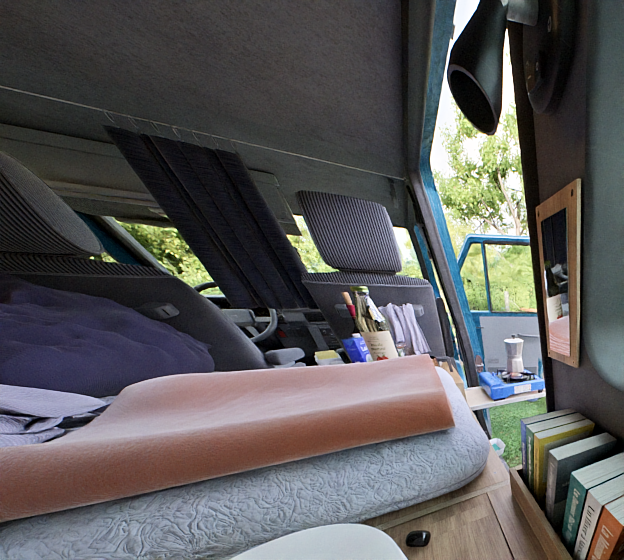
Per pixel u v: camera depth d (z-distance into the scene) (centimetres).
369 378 54.1
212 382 44.5
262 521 29.6
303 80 56.1
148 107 64.9
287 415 32.3
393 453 37.8
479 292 532.3
